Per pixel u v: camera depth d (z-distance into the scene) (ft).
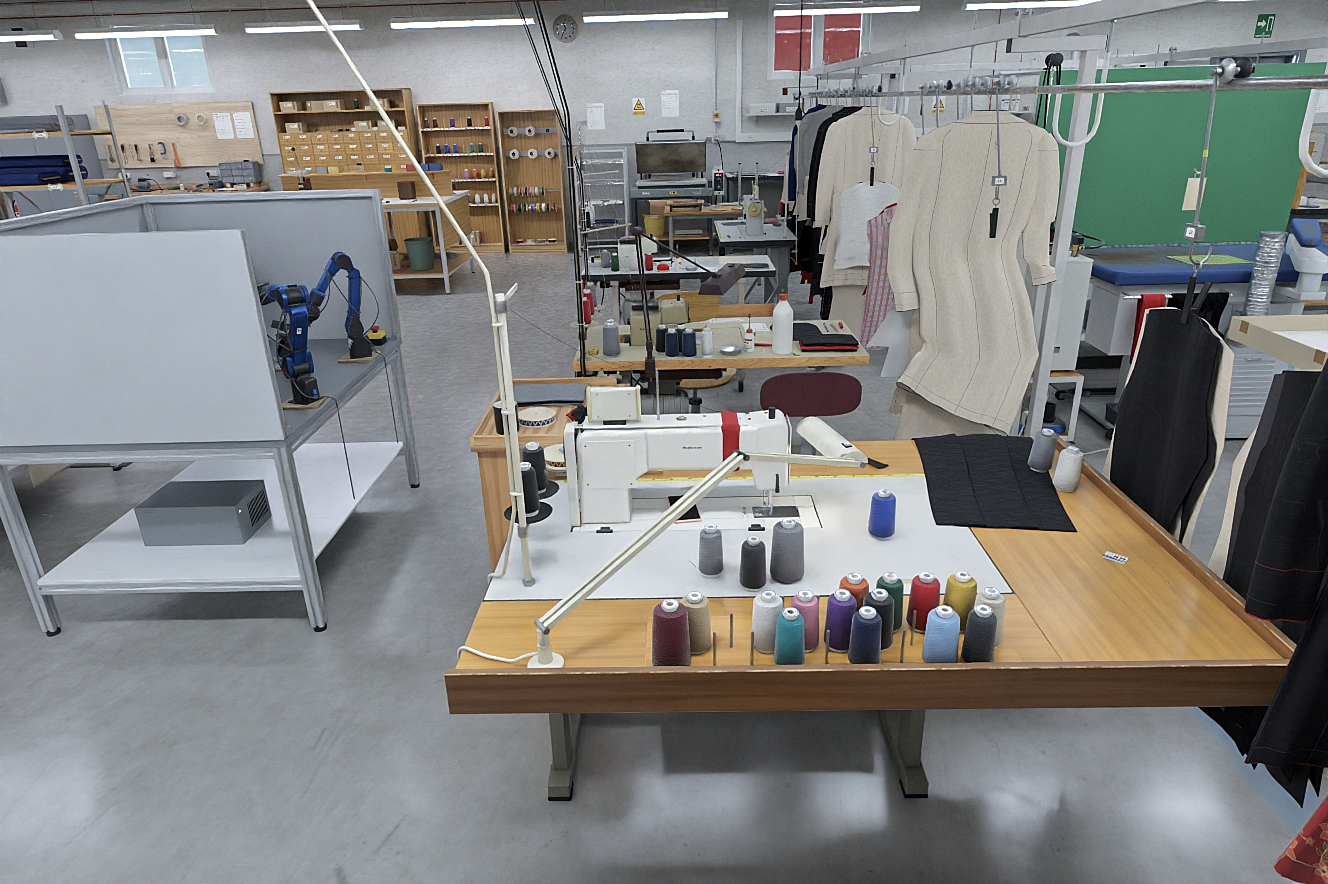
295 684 9.097
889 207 13.674
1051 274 10.969
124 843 7.171
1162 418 6.783
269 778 7.823
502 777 7.752
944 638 4.842
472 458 14.804
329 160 33.405
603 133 33.836
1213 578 5.677
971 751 7.890
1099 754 7.809
